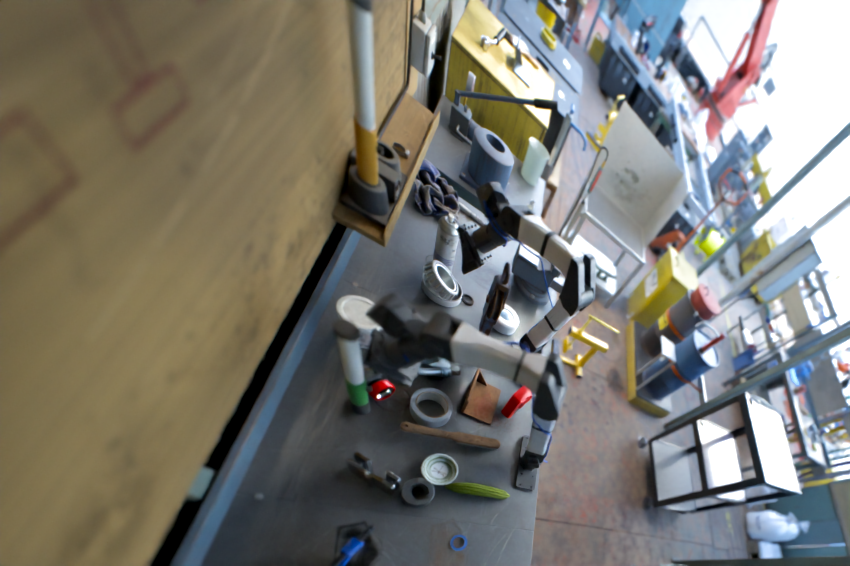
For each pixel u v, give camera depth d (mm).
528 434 1017
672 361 2402
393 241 923
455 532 792
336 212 636
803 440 3162
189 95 294
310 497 641
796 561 1801
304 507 630
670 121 4274
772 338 4485
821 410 3635
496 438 942
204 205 340
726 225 6021
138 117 258
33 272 220
